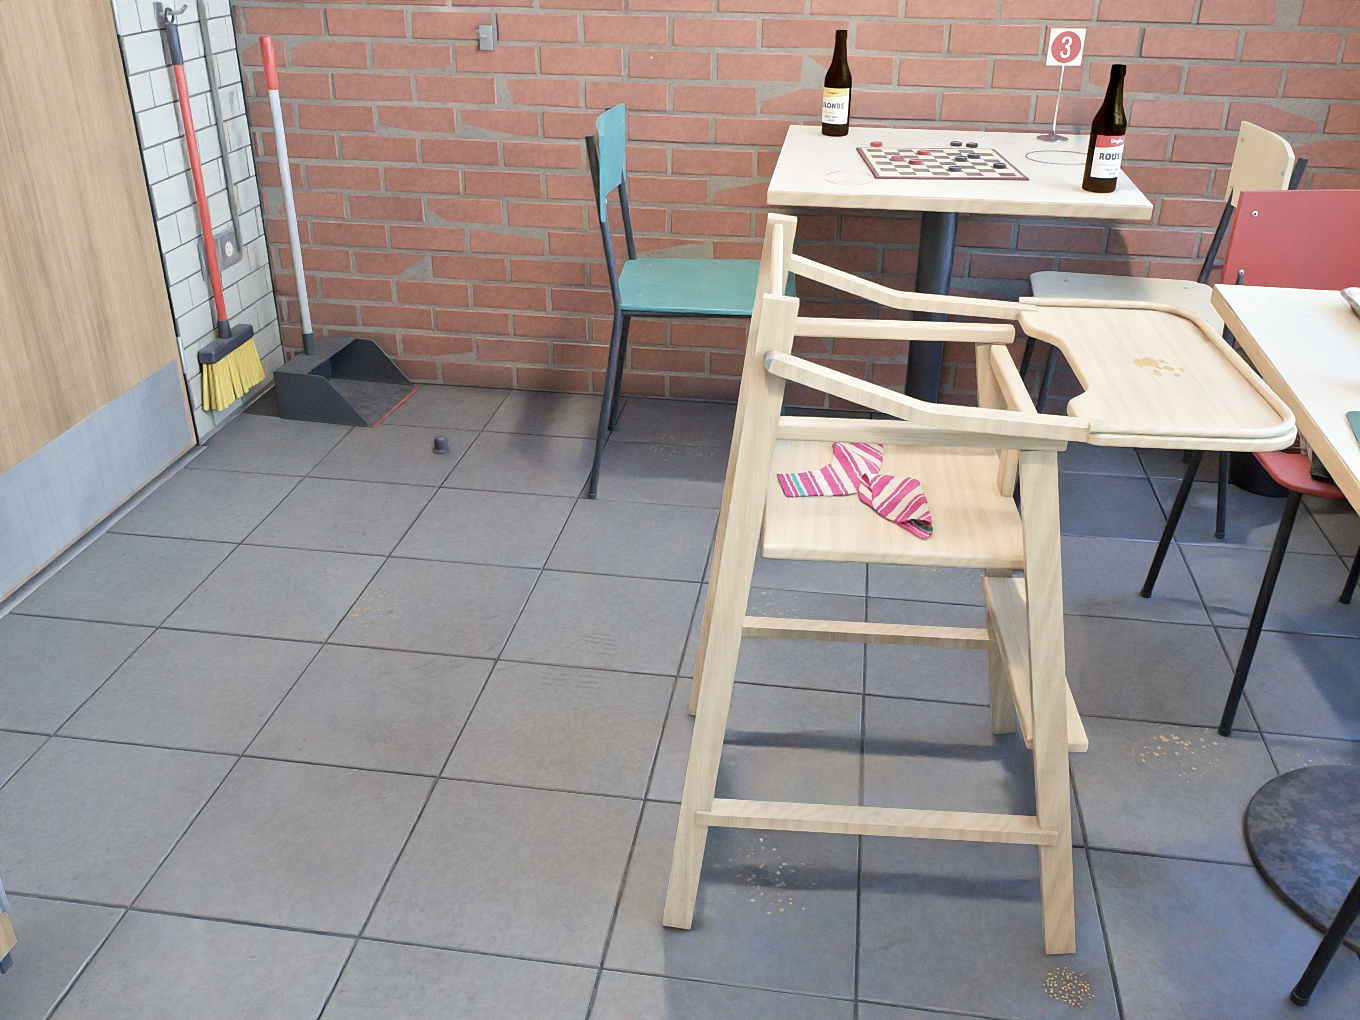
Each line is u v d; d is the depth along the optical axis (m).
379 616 2.309
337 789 1.869
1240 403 1.347
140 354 2.717
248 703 2.063
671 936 1.615
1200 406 1.338
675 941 1.607
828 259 3.050
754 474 1.348
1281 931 1.633
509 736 1.990
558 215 3.101
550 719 2.031
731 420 3.170
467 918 1.640
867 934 1.621
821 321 1.640
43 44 2.319
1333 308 1.652
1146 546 2.582
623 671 2.160
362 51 2.983
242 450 2.975
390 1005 1.512
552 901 1.669
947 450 1.660
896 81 2.834
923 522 1.465
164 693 2.085
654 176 3.021
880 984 1.547
